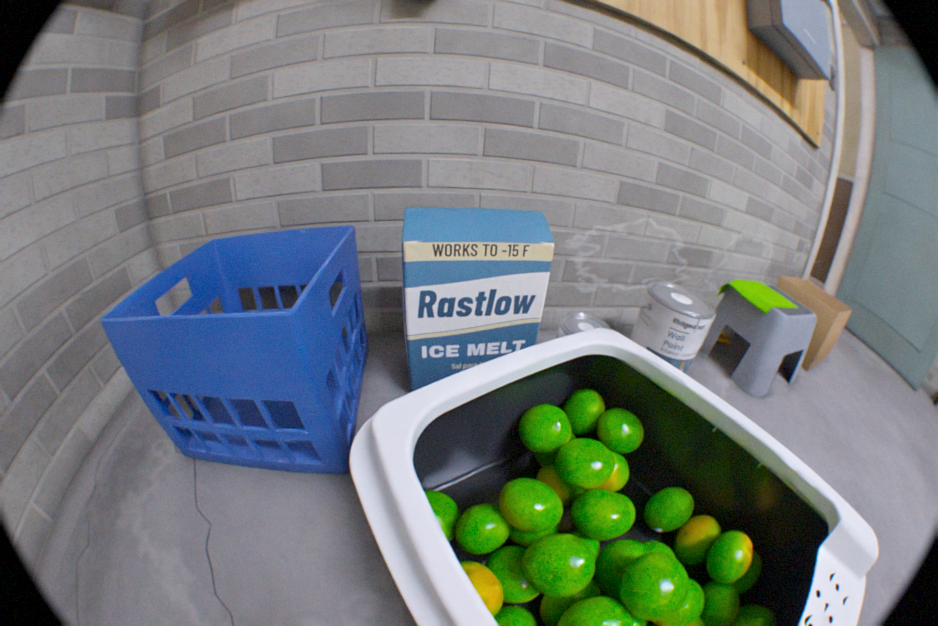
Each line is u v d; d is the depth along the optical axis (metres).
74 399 0.214
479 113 0.492
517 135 0.521
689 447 0.313
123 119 0.270
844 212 0.976
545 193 0.588
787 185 0.619
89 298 0.277
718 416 0.259
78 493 0.147
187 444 0.317
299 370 0.275
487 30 0.404
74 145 0.161
